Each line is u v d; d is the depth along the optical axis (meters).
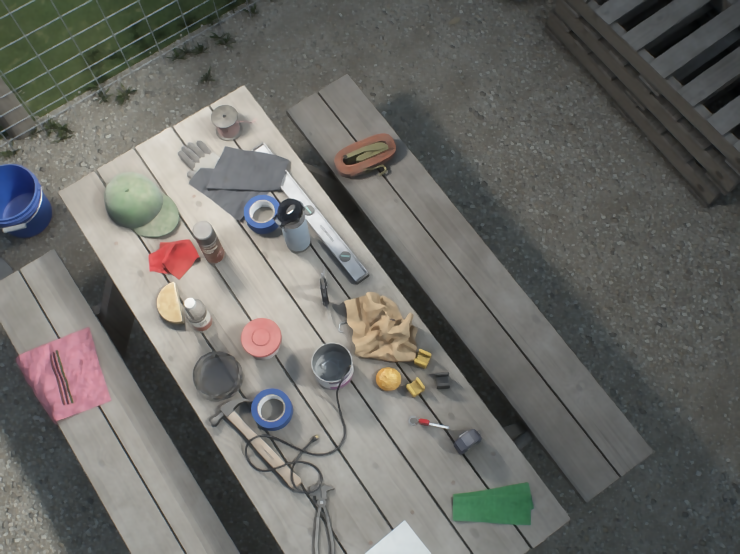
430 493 2.547
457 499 2.523
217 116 2.900
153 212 2.827
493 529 2.500
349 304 2.706
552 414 2.925
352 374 2.652
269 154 2.920
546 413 2.926
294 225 2.610
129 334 3.323
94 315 3.081
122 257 2.823
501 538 2.491
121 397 2.973
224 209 2.875
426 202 3.213
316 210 2.853
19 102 3.714
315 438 2.591
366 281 2.777
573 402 2.938
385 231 3.174
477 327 3.038
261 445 2.572
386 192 3.230
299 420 2.623
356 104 3.367
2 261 3.632
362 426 2.612
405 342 2.700
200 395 2.656
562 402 2.944
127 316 3.188
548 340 3.017
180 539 2.804
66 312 3.086
